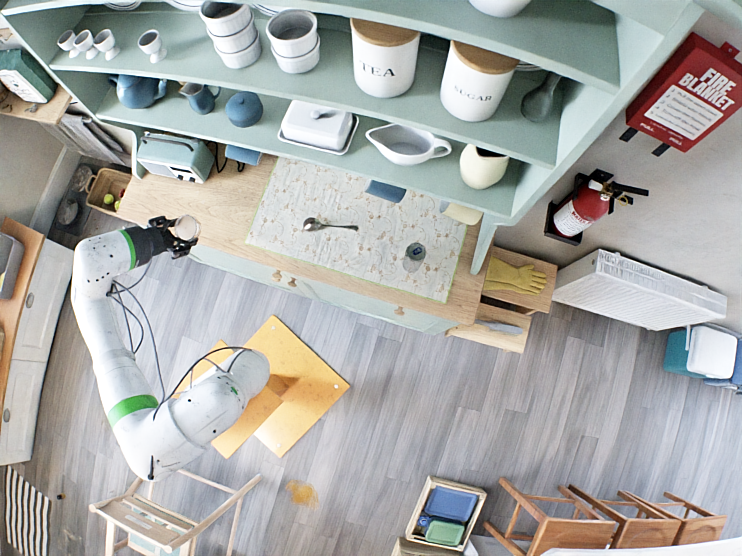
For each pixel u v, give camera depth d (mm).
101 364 757
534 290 1755
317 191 1416
